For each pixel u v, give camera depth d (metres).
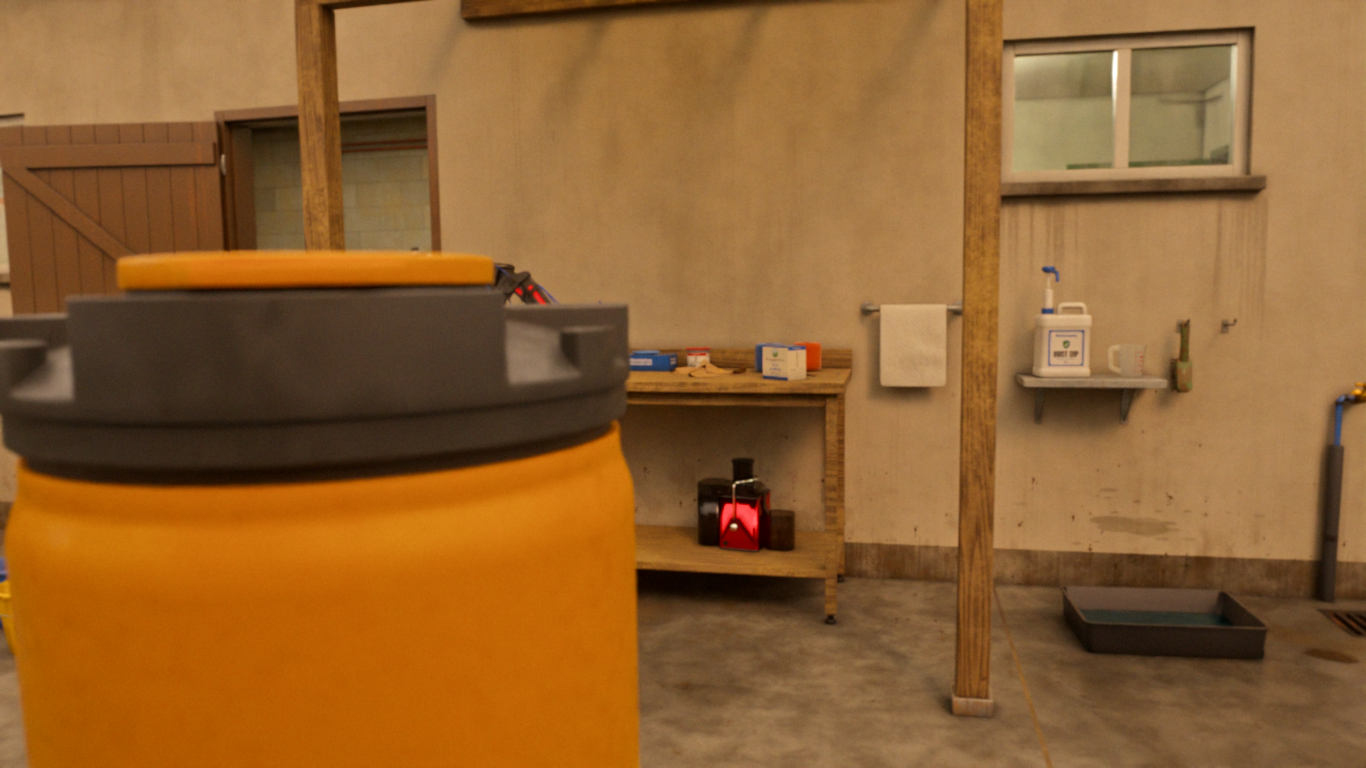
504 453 1.266
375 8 4.157
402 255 1.169
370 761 1.157
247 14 4.300
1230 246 3.500
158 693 1.120
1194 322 3.556
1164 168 3.559
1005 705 2.710
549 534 1.290
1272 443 3.539
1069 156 6.535
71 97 4.561
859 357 3.851
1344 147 3.379
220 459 1.094
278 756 1.128
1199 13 3.439
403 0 2.859
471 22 4.065
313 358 1.094
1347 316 3.436
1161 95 6.362
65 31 4.530
